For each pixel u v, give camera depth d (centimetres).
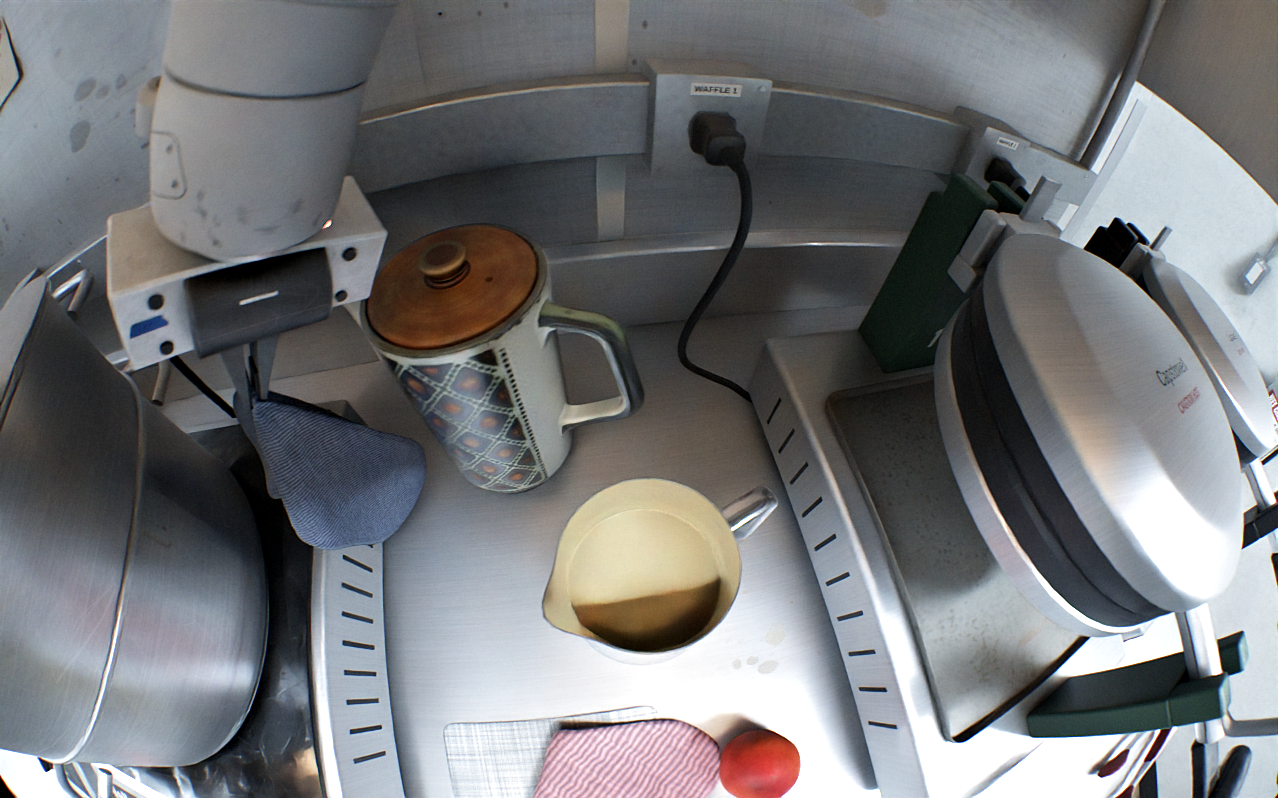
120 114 13.7
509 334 21.2
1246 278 41.6
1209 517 7.3
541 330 23.4
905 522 26.2
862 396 32.1
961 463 17.0
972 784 15.1
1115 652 18.2
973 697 18.7
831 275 46.1
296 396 40.0
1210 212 51.0
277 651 17.7
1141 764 14.1
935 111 31.2
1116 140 32.7
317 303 13.6
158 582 10.8
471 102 24.5
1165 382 11.0
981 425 16.0
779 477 37.8
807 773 23.1
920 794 16.0
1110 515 9.4
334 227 14.0
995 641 20.8
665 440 39.5
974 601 22.6
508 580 31.6
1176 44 14.5
